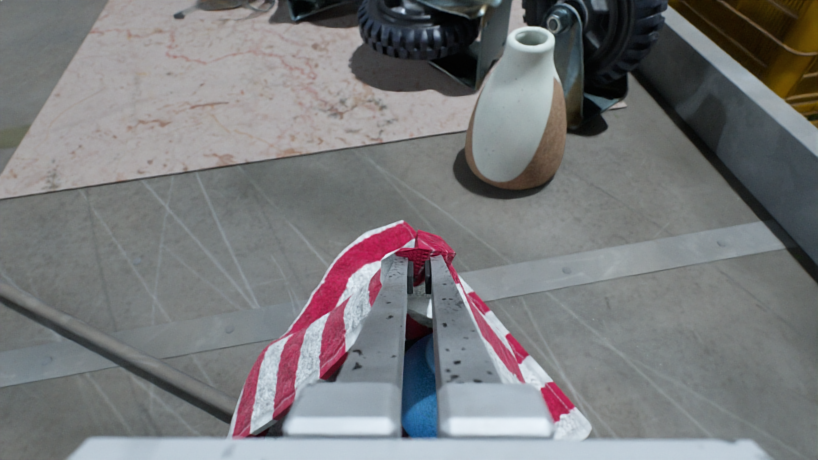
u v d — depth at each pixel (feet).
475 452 0.181
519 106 1.253
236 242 1.388
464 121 1.708
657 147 1.577
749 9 3.559
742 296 1.189
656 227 1.350
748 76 1.435
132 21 2.386
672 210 1.390
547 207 1.421
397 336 0.324
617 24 1.380
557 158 1.398
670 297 1.197
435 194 1.480
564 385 1.061
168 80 1.992
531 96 1.239
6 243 1.429
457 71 1.847
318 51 2.095
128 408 1.073
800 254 1.265
